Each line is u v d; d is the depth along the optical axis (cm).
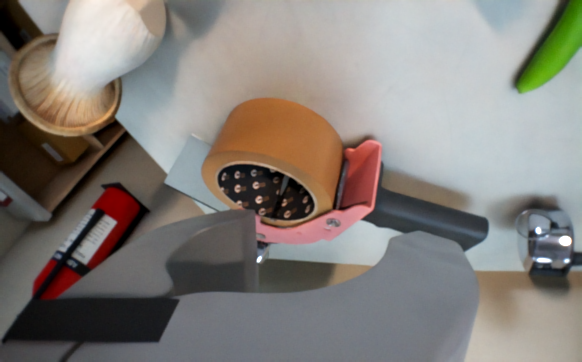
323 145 20.5
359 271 44.4
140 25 17.3
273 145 18.7
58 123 21.8
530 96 17.2
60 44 18.1
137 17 16.9
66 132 21.9
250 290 13.4
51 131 21.2
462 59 17.1
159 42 19.8
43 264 93.0
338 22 17.9
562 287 30.8
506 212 24.7
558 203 22.1
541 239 20.5
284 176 27.0
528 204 23.2
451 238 23.4
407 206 22.7
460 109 19.5
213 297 6.2
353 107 22.0
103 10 16.0
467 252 30.4
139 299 5.9
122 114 31.3
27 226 128.2
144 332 5.1
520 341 29.5
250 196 26.0
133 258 7.7
